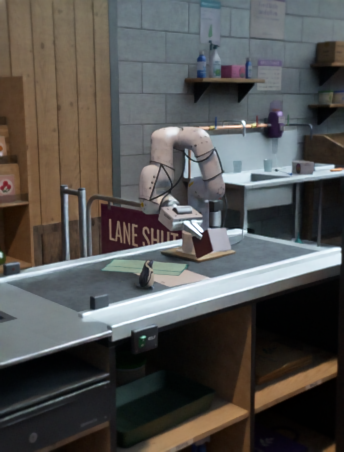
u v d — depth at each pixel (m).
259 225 5.718
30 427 1.573
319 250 2.578
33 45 4.065
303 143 5.968
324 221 6.348
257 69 5.428
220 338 2.197
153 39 4.670
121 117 4.573
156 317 1.786
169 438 1.972
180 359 2.364
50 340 1.626
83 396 1.665
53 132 4.231
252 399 2.134
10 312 1.841
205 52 5.018
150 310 1.870
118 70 4.501
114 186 4.607
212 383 2.254
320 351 2.644
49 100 4.183
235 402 2.182
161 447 1.923
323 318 2.643
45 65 4.134
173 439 1.967
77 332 1.679
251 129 5.481
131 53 4.559
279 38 5.545
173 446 1.929
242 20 5.235
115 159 4.582
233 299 1.988
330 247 5.587
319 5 5.839
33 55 4.078
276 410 2.893
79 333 1.672
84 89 4.346
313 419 2.749
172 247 2.624
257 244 2.692
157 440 1.961
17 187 3.850
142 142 4.726
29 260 3.888
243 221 4.639
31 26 4.050
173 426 2.042
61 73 4.217
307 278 2.225
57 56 4.183
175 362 2.387
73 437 1.679
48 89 4.169
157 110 4.779
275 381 2.363
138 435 1.932
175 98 4.879
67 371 1.732
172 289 2.011
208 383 2.269
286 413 2.853
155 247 2.582
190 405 2.069
